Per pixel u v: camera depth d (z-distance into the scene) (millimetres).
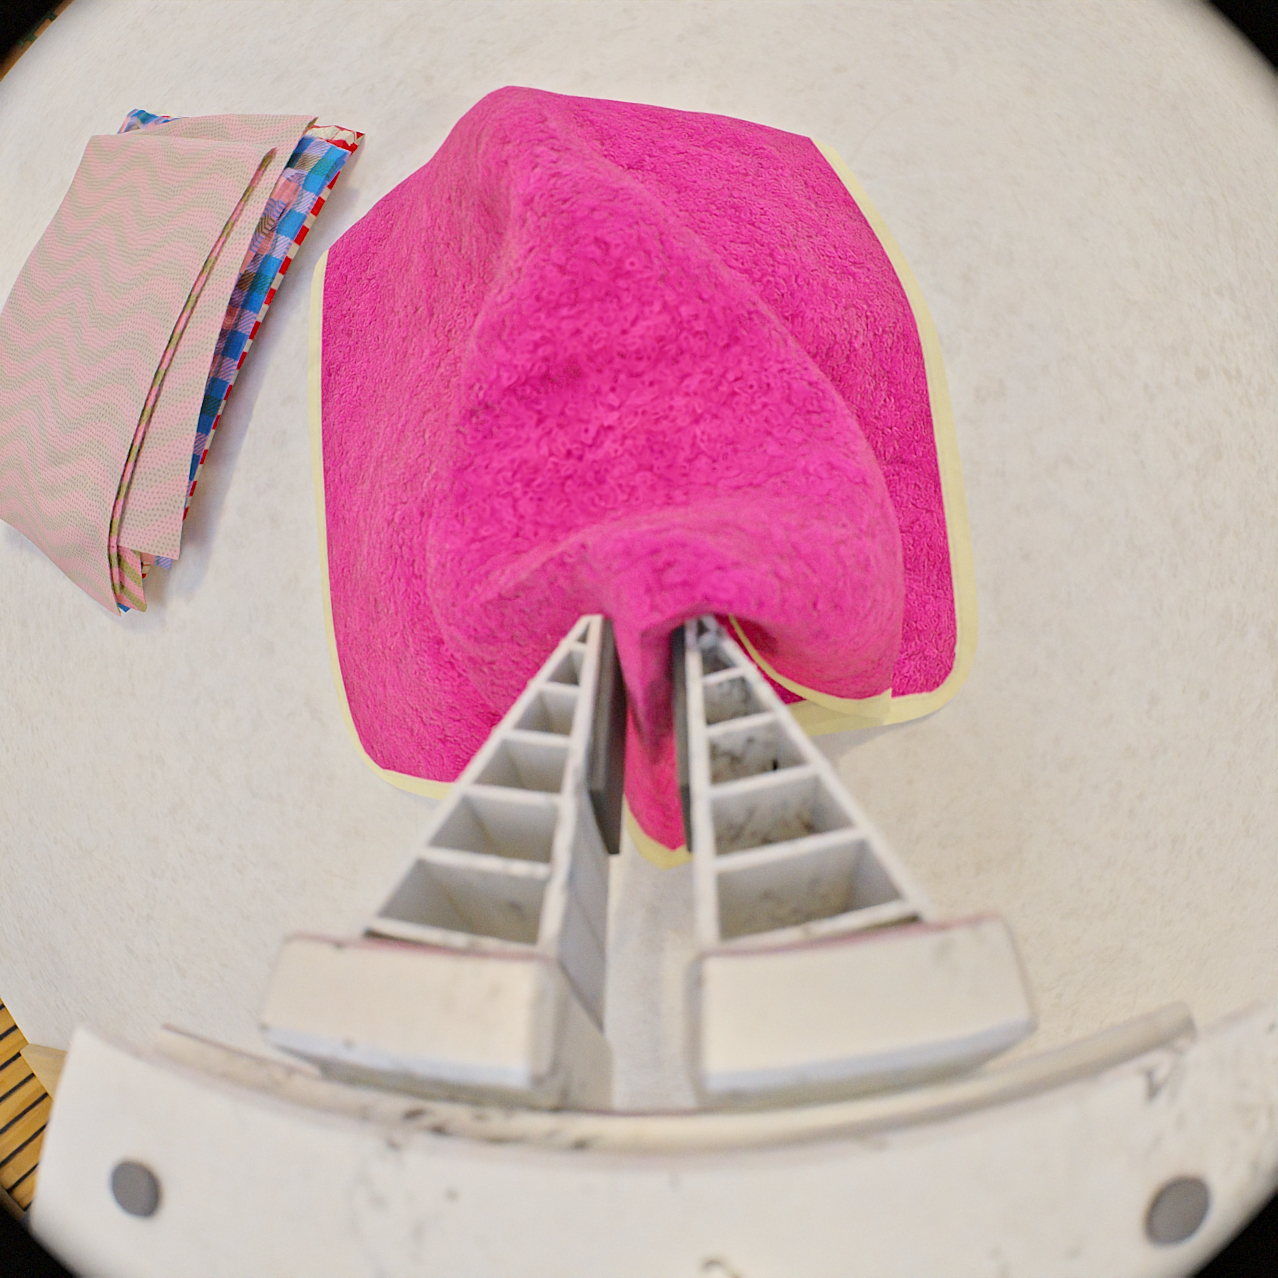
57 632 202
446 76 157
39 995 250
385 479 143
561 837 61
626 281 94
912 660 159
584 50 151
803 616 87
